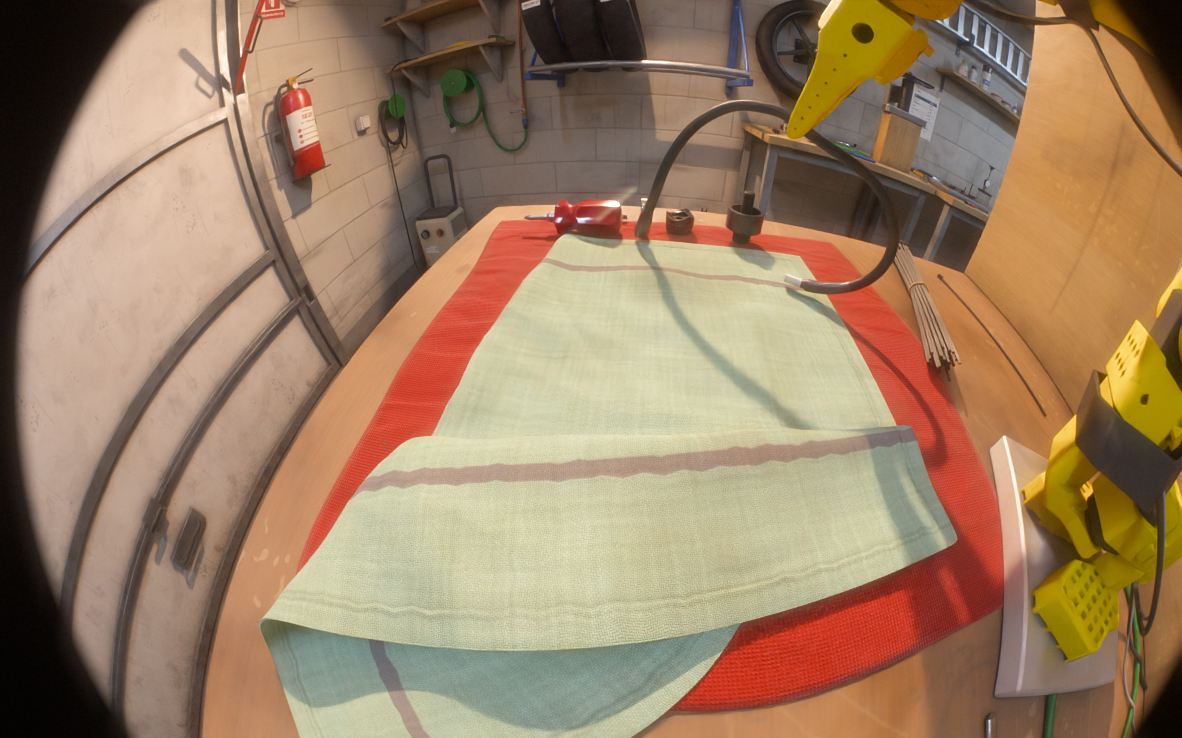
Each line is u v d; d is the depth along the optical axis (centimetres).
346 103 97.5
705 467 11.8
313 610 6.4
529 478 10.9
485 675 7.4
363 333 155.1
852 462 12.3
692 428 13.9
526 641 7.2
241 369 79.4
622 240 26.7
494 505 10.1
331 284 126.1
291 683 5.2
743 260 25.0
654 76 137.2
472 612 7.7
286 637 6.3
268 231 82.6
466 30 114.2
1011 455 11.0
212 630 41.6
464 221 190.4
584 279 22.0
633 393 15.3
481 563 8.7
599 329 18.5
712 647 8.5
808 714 6.7
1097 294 10.9
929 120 117.4
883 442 12.8
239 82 36.5
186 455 51.6
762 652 8.3
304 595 6.6
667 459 11.9
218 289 65.1
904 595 8.9
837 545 10.2
